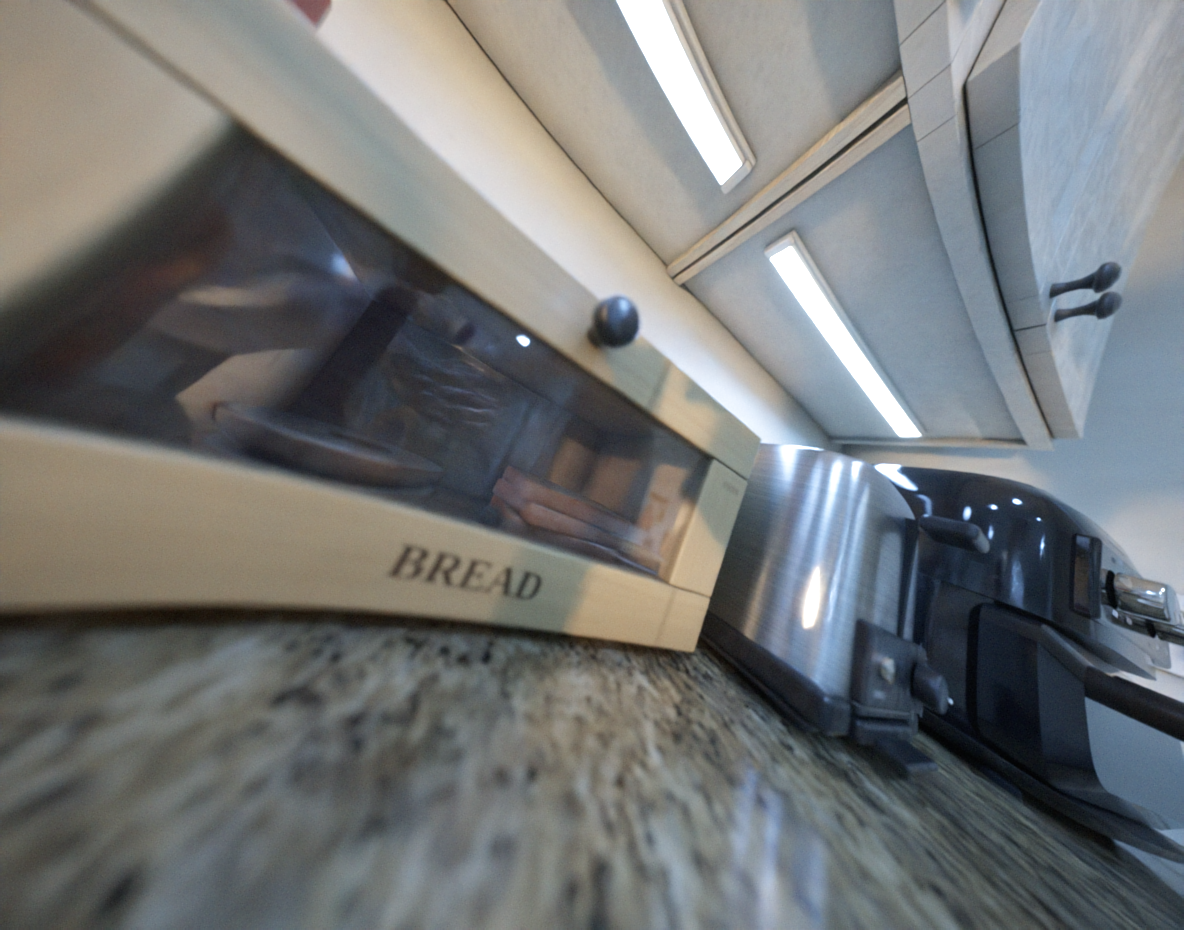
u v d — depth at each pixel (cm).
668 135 35.4
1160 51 45.2
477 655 11.6
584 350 14.1
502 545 12.4
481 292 11.7
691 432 18.1
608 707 12.0
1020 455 64.7
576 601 14.4
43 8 7.8
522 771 8.4
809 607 19.1
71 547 7.9
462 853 6.6
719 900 8.2
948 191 30.8
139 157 8.1
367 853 6.2
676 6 27.8
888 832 14.1
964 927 12.2
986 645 29.9
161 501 8.3
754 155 34.0
